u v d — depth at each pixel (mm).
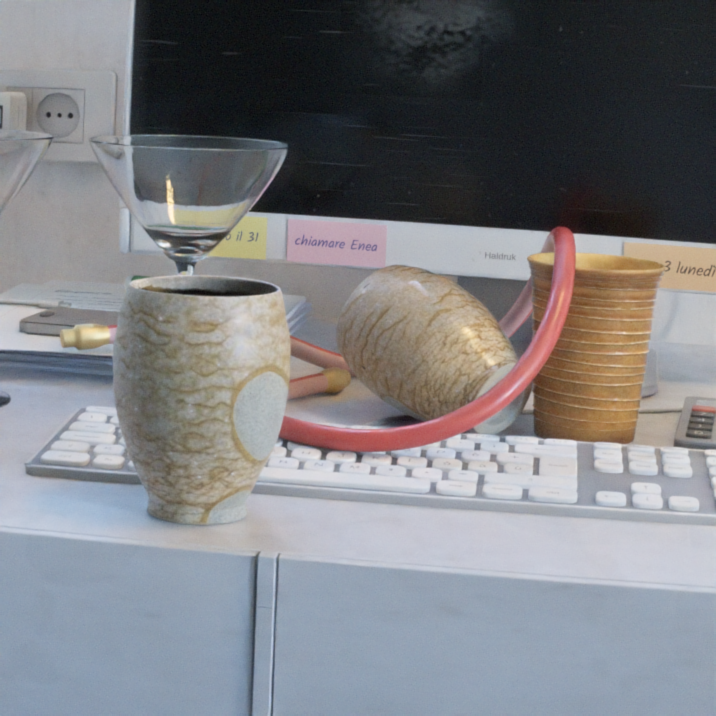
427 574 803
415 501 909
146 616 825
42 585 829
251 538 837
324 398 1165
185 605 821
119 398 848
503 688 808
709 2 1217
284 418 980
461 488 916
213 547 820
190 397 825
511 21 1240
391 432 959
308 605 813
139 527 845
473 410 962
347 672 816
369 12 1254
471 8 1243
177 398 826
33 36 1487
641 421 1142
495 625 803
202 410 827
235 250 1297
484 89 1251
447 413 1064
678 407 1177
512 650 804
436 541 848
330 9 1258
